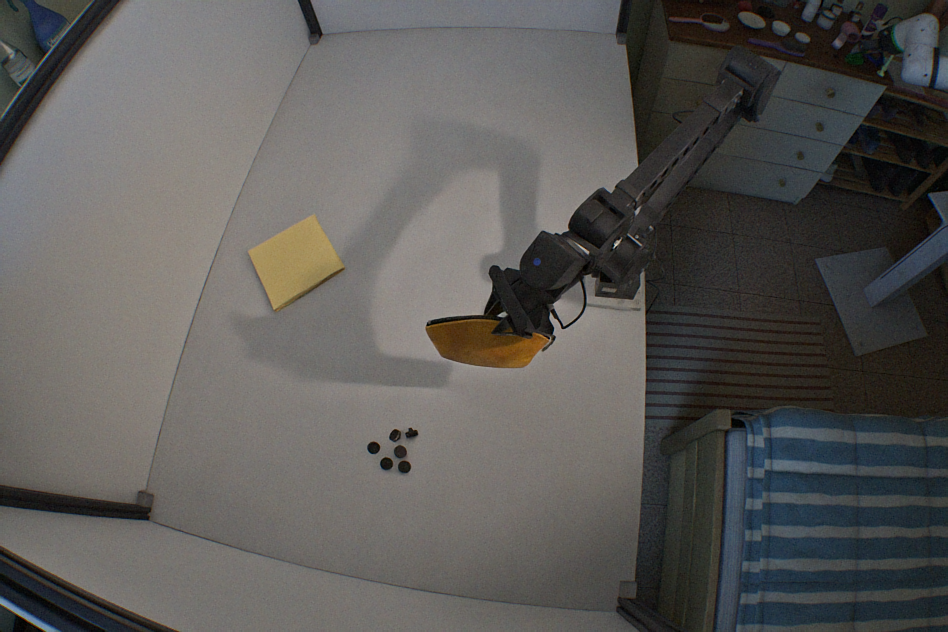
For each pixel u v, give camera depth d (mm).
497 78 1309
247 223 1189
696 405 1791
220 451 962
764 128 1709
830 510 1073
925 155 1704
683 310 1946
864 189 2018
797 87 1481
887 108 1602
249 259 1144
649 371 1863
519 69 1318
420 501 893
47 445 678
